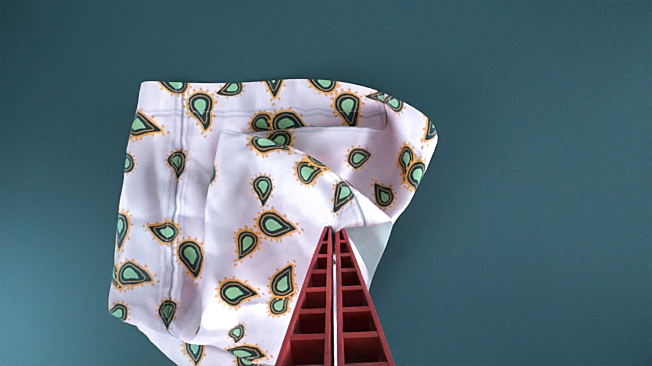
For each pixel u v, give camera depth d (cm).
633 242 23.4
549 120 22.7
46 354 24.4
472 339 24.1
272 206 20.9
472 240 23.4
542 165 23.0
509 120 22.7
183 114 22.5
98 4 22.2
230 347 22.5
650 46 22.2
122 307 21.7
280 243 21.4
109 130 22.9
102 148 23.0
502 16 22.2
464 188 23.1
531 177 23.1
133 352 24.3
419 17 22.2
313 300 14.2
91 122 22.9
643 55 22.3
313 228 21.0
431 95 22.6
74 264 23.8
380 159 22.2
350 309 12.8
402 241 23.5
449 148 22.9
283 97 22.0
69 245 23.6
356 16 22.2
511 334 24.0
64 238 23.6
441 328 24.0
